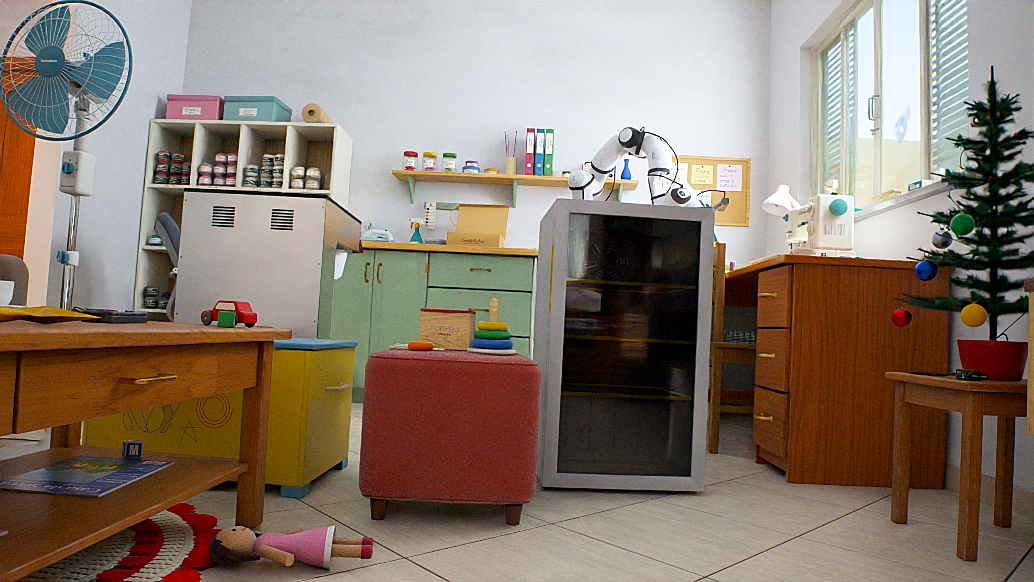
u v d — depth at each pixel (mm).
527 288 3575
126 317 1158
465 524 1520
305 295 2260
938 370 2119
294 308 2256
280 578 1136
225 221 2265
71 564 1119
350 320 3604
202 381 1148
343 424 1985
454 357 1529
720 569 1301
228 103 3987
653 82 4176
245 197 2272
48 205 3205
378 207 4203
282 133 4099
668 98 4166
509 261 3588
